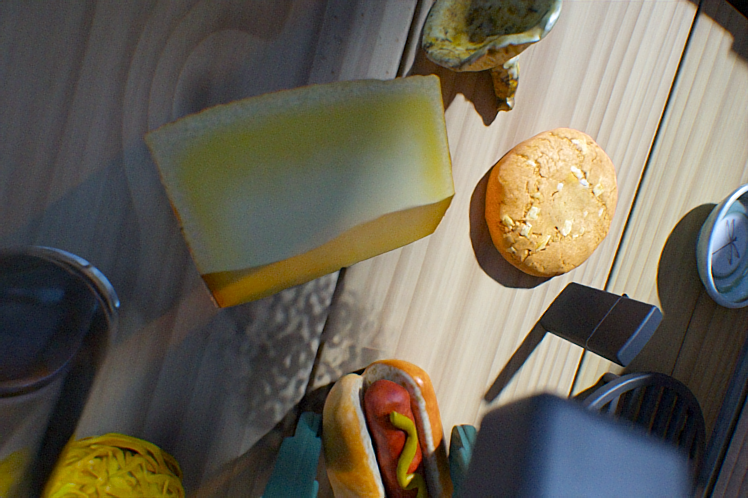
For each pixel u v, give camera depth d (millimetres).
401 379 196
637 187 283
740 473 345
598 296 245
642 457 53
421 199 178
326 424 187
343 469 185
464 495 64
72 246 168
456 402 253
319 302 210
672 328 318
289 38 184
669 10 262
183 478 200
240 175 146
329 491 231
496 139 232
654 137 281
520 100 233
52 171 161
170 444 195
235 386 202
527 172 220
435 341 240
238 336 198
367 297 220
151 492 165
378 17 197
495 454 60
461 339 247
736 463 349
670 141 282
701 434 325
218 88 177
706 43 279
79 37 157
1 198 157
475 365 254
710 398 353
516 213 222
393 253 221
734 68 293
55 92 157
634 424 321
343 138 157
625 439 54
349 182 163
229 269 155
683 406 311
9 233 160
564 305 259
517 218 223
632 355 215
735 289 316
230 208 148
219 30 174
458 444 195
